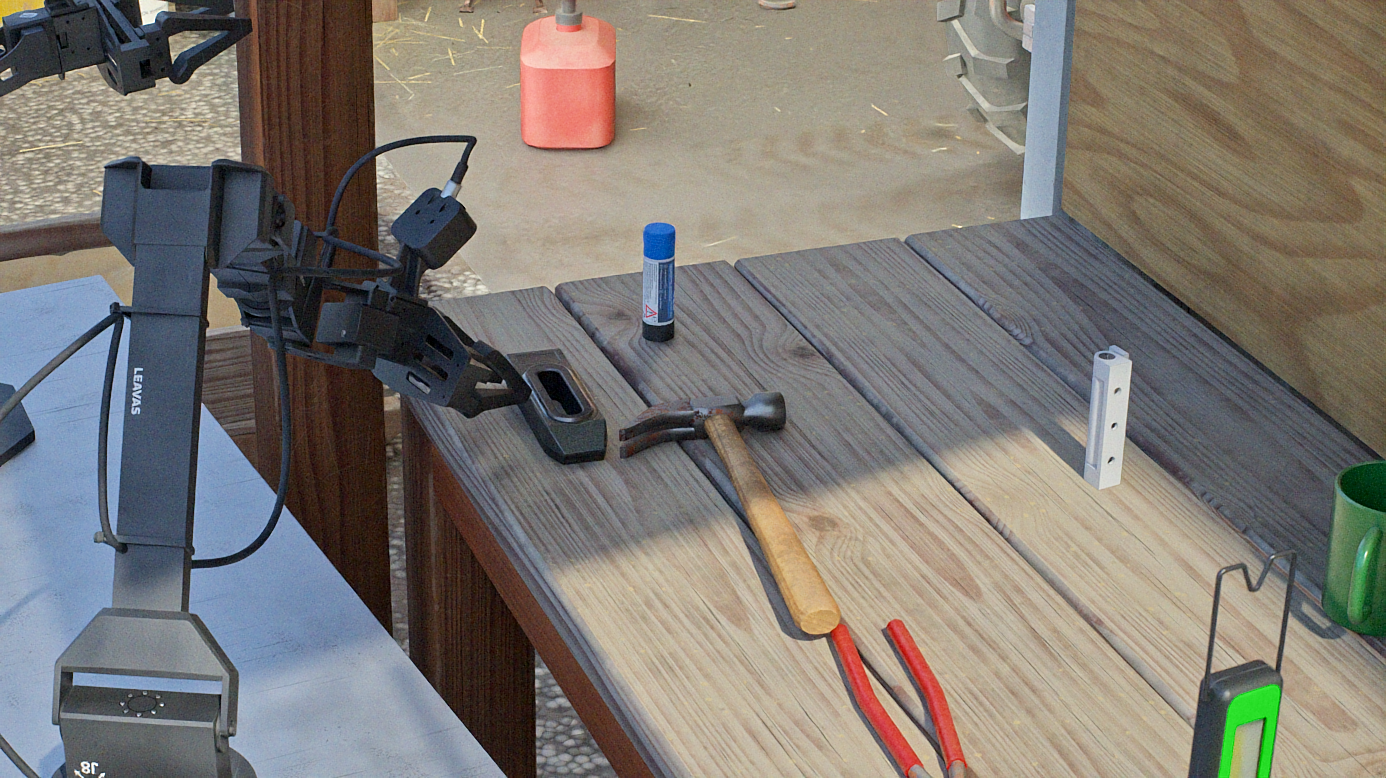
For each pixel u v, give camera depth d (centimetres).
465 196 473.5
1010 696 175.7
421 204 196.3
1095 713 174.0
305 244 183.1
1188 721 174.4
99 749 151.1
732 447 201.5
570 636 185.6
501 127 504.1
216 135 497.9
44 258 388.9
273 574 193.1
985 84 466.9
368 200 215.4
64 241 400.1
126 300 375.6
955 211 472.0
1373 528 178.9
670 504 198.2
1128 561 192.0
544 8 566.2
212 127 501.6
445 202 195.1
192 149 491.4
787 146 498.2
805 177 484.6
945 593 187.4
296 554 195.8
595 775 315.3
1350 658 180.5
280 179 211.8
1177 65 226.2
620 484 200.8
